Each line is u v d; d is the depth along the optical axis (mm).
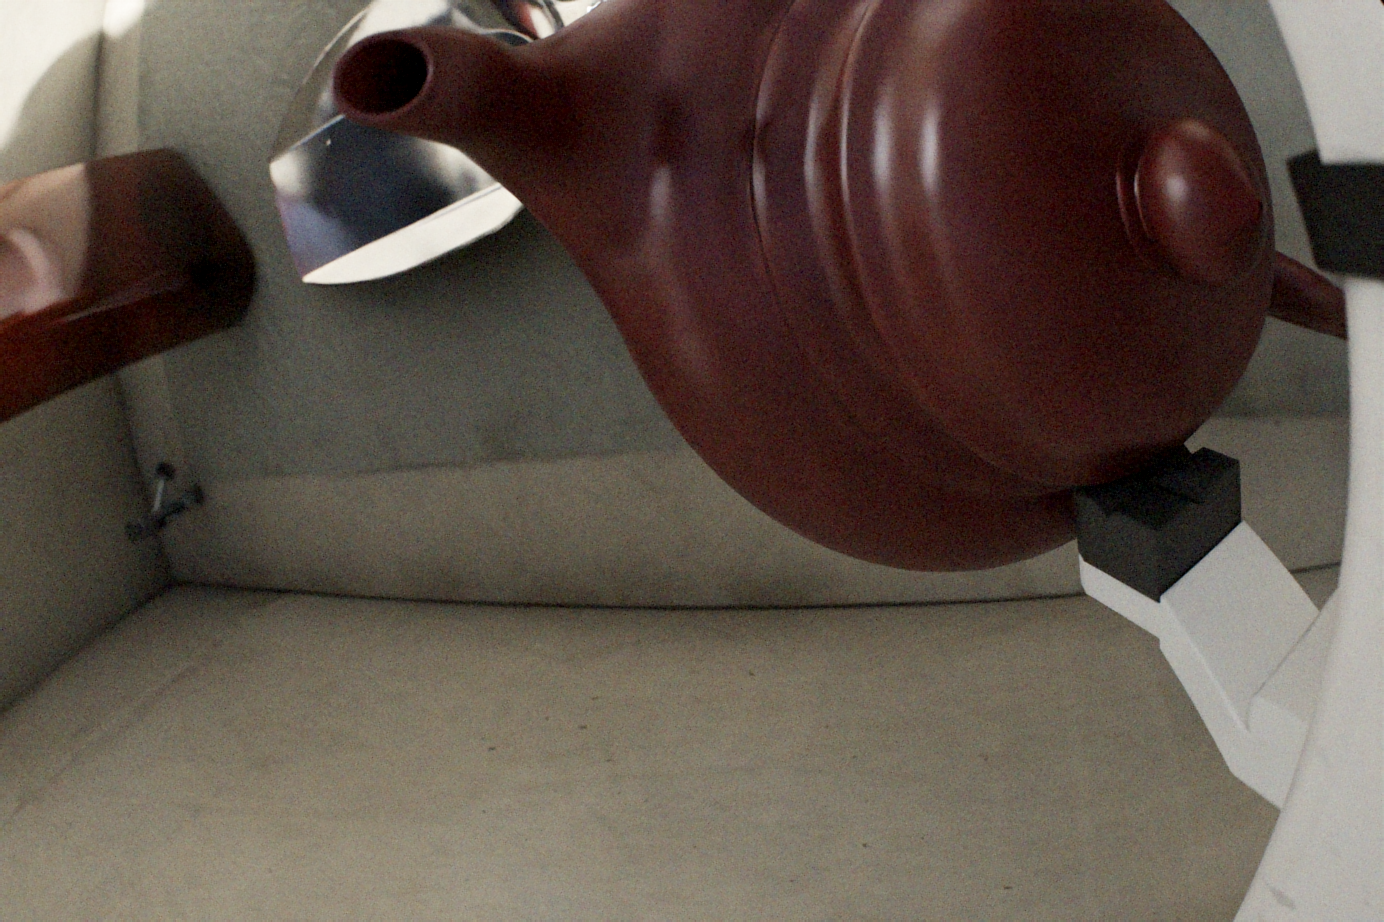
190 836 146
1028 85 55
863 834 136
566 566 243
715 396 84
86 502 271
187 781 169
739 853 137
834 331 78
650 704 192
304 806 161
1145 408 66
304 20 205
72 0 201
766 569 224
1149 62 55
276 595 293
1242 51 130
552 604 251
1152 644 168
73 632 255
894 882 122
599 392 219
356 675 223
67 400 261
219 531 295
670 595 236
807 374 81
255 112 222
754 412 83
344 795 166
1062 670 169
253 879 134
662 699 193
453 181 209
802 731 171
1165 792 120
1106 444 68
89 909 109
